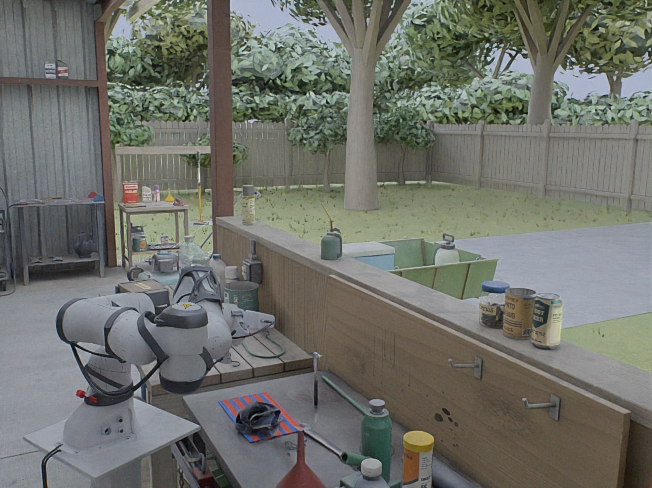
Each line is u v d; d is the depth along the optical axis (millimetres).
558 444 1310
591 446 1233
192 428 1778
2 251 7214
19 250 7293
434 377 1686
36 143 7157
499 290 1584
